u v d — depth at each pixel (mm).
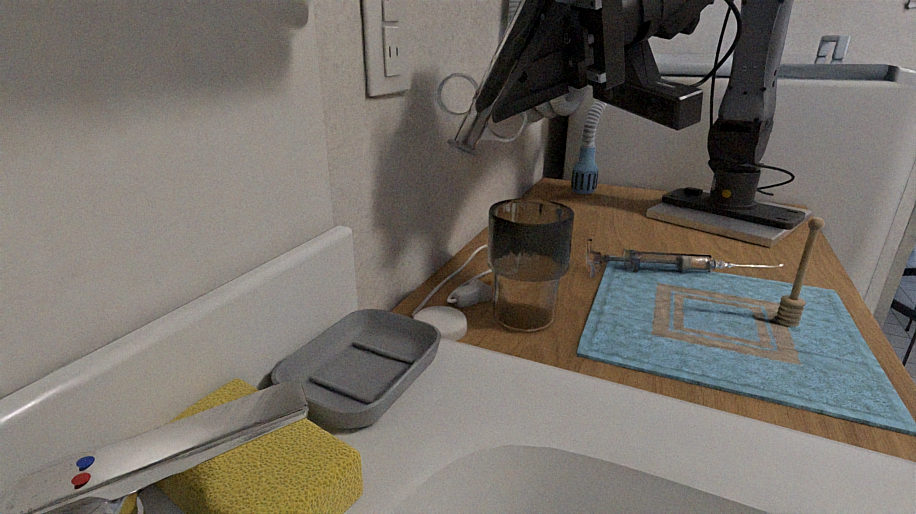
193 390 297
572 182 943
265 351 347
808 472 290
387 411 336
